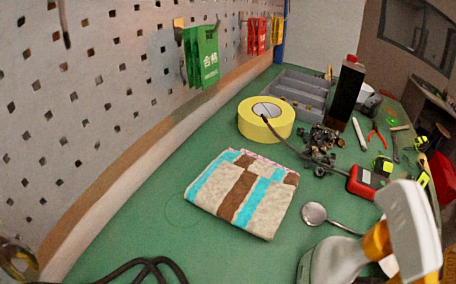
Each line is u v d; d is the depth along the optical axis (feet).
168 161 1.278
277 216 0.866
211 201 0.947
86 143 0.580
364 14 4.719
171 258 0.778
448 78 3.504
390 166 1.006
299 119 1.650
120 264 0.699
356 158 1.298
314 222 0.914
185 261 0.773
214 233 0.902
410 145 1.416
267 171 1.127
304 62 2.966
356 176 1.030
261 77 2.394
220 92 1.732
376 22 4.626
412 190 0.251
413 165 1.186
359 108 1.768
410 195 0.244
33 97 0.304
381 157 1.092
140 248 0.795
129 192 1.044
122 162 0.936
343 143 1.392
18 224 0.250
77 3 0.305
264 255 0.809
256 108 1.577
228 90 1.865
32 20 0.176
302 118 1.626
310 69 2.796
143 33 0.646
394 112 1.930
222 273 0.737
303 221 0.939
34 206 0.348
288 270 0.737
